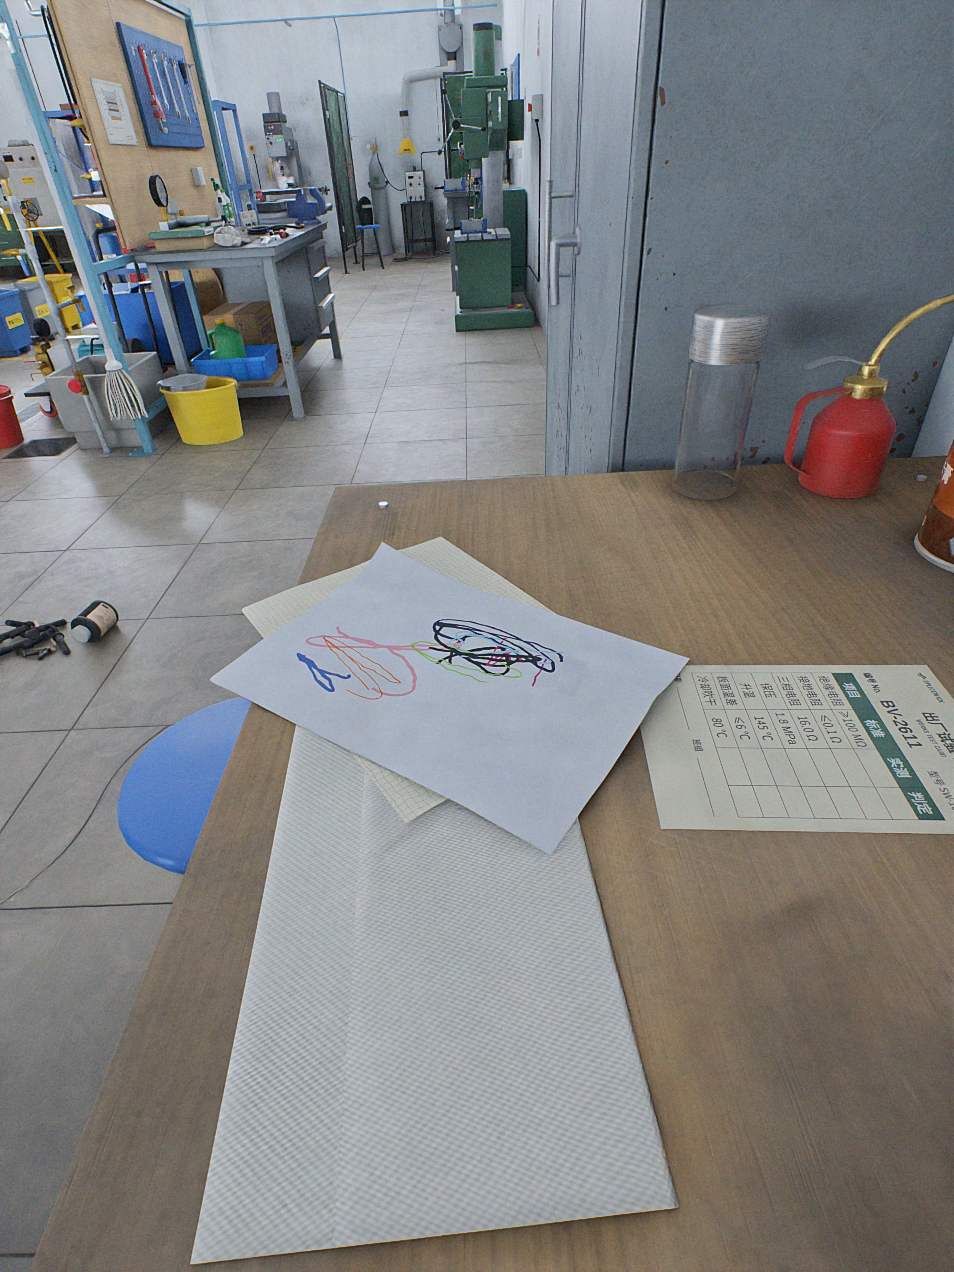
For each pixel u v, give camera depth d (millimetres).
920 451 831
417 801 396
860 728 430
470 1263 232
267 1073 283
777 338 762
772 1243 232
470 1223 239
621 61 696
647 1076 275
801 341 764
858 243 708
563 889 345
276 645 534
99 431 3277
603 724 437
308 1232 240
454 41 8548
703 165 667
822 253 713
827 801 384
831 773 401
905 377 788
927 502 686
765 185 677
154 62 3355
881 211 691
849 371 784
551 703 457
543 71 4410
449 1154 255
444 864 360
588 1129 260
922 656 486
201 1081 282
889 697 452
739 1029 288
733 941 320
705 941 321
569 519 696
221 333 3580
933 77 629
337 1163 256
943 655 486
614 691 457
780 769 405
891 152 662
